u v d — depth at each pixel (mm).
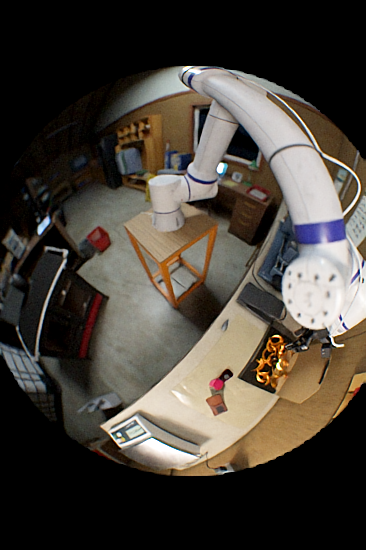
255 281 564
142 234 712
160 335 1234
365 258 169
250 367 353
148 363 1067
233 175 1536
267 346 384
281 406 212
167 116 1114
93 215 2383
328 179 56
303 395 152
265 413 233
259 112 52
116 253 1766
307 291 107
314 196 77
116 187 3035
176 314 1357
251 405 274
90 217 2352
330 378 120
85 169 3622
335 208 64
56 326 734
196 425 236
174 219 681
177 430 217
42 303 482
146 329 1259
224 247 1837
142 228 739
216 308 1396
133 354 1103
